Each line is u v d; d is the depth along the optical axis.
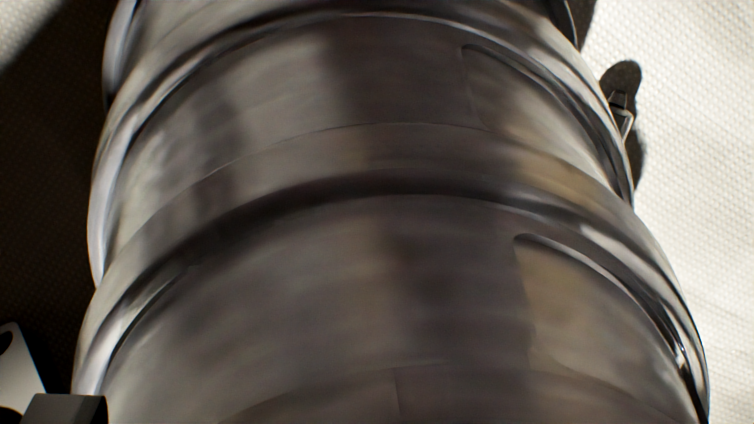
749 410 0.390
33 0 0.317
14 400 0.331
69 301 0.355
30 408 0.167
